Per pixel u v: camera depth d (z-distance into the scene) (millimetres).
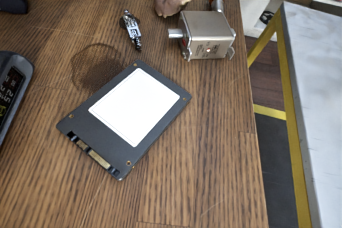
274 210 541
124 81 161
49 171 126
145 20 213
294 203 559
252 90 1173
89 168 131
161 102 156
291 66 357
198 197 132
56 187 122
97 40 188
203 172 141
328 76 348
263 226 130
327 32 419
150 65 183
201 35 171
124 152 132
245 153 154
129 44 192
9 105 136
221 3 224
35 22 187
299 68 346
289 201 560
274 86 1218
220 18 188
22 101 146
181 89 166
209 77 187
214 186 138
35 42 175
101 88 154
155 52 192
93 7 210
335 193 241
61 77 162
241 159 151
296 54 365
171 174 137
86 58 175
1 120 130
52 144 134
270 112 835
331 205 233
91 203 121
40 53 170
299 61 356
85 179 127
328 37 410
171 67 186
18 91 142
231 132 161
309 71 347
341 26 440
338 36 418
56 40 180
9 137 132
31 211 114
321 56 374
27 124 138
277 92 1198
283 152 635
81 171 129
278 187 575
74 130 134
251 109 176
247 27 1293
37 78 158
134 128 142
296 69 344
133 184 130
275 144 645
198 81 183
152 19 216
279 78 1260
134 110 149
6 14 186
